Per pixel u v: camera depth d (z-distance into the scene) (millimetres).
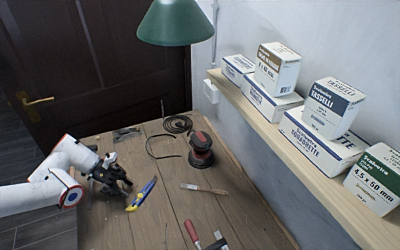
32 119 1137
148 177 1016
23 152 2190
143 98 1448
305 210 738
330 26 497
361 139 450
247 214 888
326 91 415
